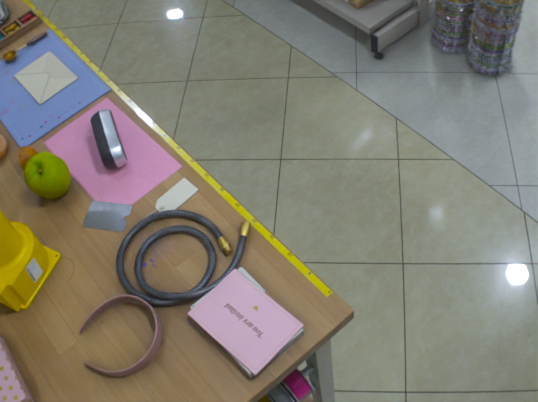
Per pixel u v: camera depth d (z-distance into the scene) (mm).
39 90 1418
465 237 2093
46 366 1015
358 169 2310
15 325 1067
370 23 2529
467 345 1870
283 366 976
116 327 1046
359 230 2158
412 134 2379
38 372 1009
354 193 2250
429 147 2334
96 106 1368
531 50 2588
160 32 2917
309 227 2188
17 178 1272
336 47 2712
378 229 2151
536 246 2038
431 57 2617
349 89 2553
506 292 1956
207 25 2904
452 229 2117
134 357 1011
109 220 1179
